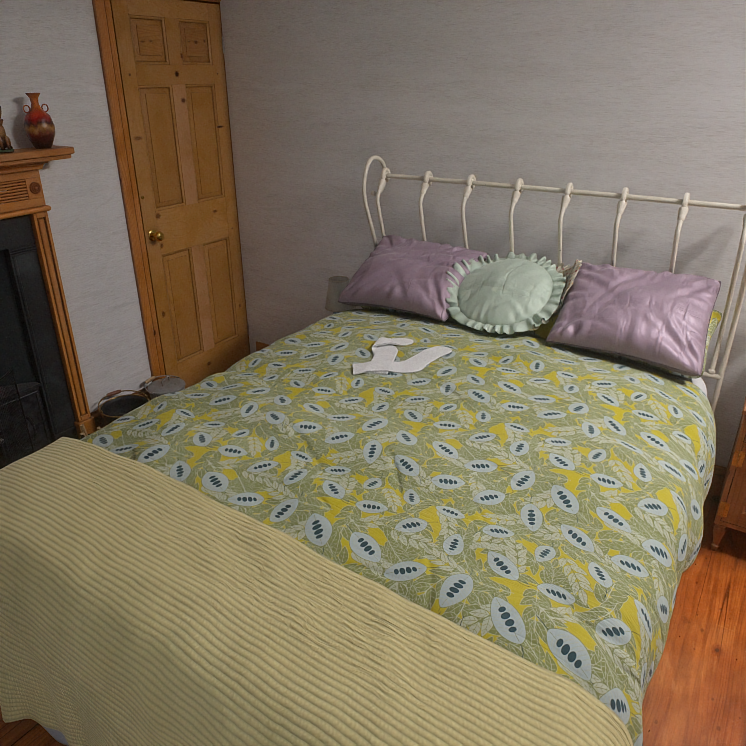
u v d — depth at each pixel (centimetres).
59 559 129.7
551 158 255.4
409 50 271.3
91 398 305.8
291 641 108.4
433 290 254.6
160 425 177.8
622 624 117.6
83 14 258.6
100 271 294.1
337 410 185.4
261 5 303.0
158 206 314.7
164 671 109.9
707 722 174.5
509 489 150.6
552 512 143.7
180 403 190.7
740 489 223.4
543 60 243.5
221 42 322.3
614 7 224.0
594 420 179.6
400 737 93.6
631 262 252.9
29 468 159.3
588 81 237.6
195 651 109.2
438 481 152.3
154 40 289.9
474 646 106.6
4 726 174.2
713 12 208.8
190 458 162.1
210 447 165.8
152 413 187.0
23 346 273.1
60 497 145.9
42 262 264.9
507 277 244.5
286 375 210.0
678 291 219.5
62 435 293.8
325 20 287.6
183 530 133.3
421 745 92.4
